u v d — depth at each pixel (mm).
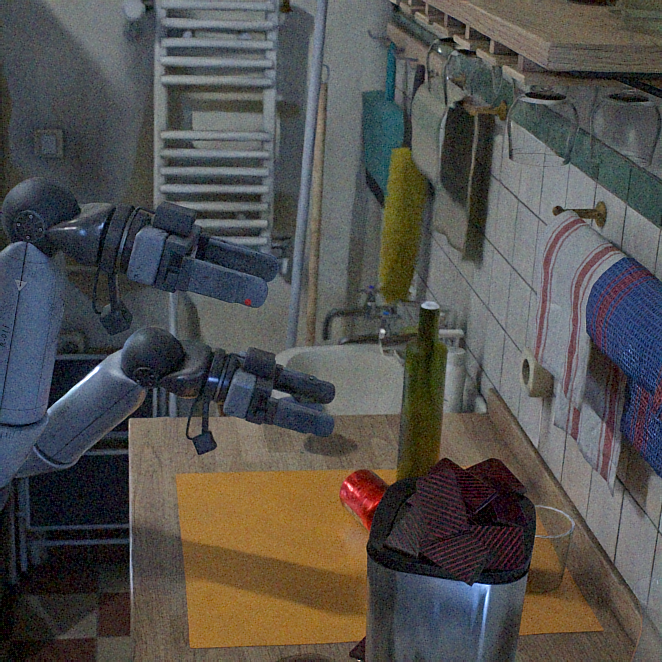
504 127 2168
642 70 1158
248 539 1802
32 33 2977
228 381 1600
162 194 3069
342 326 3337
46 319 1299
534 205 2009
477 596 1254
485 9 1356
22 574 3357
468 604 1259
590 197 1767
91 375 1647
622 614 1638
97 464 3226
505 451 2110
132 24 2936
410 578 1262
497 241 2213
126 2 2825
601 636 1620
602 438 1635
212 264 1237
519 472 2040
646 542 1584
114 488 3248
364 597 1677
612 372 1603
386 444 2113
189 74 3061
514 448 2092
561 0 1479
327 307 3314
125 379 1606
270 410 1584
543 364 1673
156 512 1863
